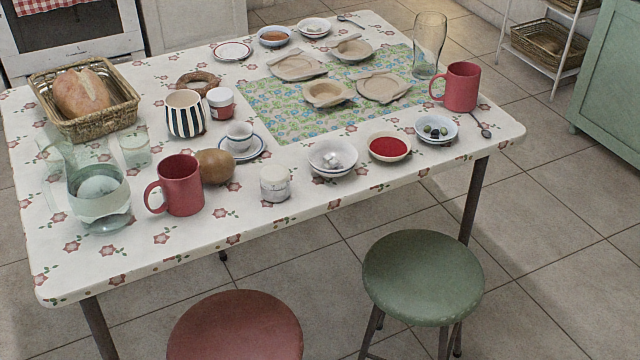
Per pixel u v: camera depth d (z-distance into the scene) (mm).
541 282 2016
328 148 1311
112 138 1373
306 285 2001
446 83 1441
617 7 2226
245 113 1453
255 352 1268
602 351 1815
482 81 2995
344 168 1228
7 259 2084
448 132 1378
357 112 1456
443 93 1523
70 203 1094
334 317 1903
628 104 2317
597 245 2147
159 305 1936
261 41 1690
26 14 2414
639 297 1971
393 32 1779
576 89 2515
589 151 2564
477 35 3369
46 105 1342
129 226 1158
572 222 2235
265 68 1616
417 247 1500
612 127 2417
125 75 1584
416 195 2345
